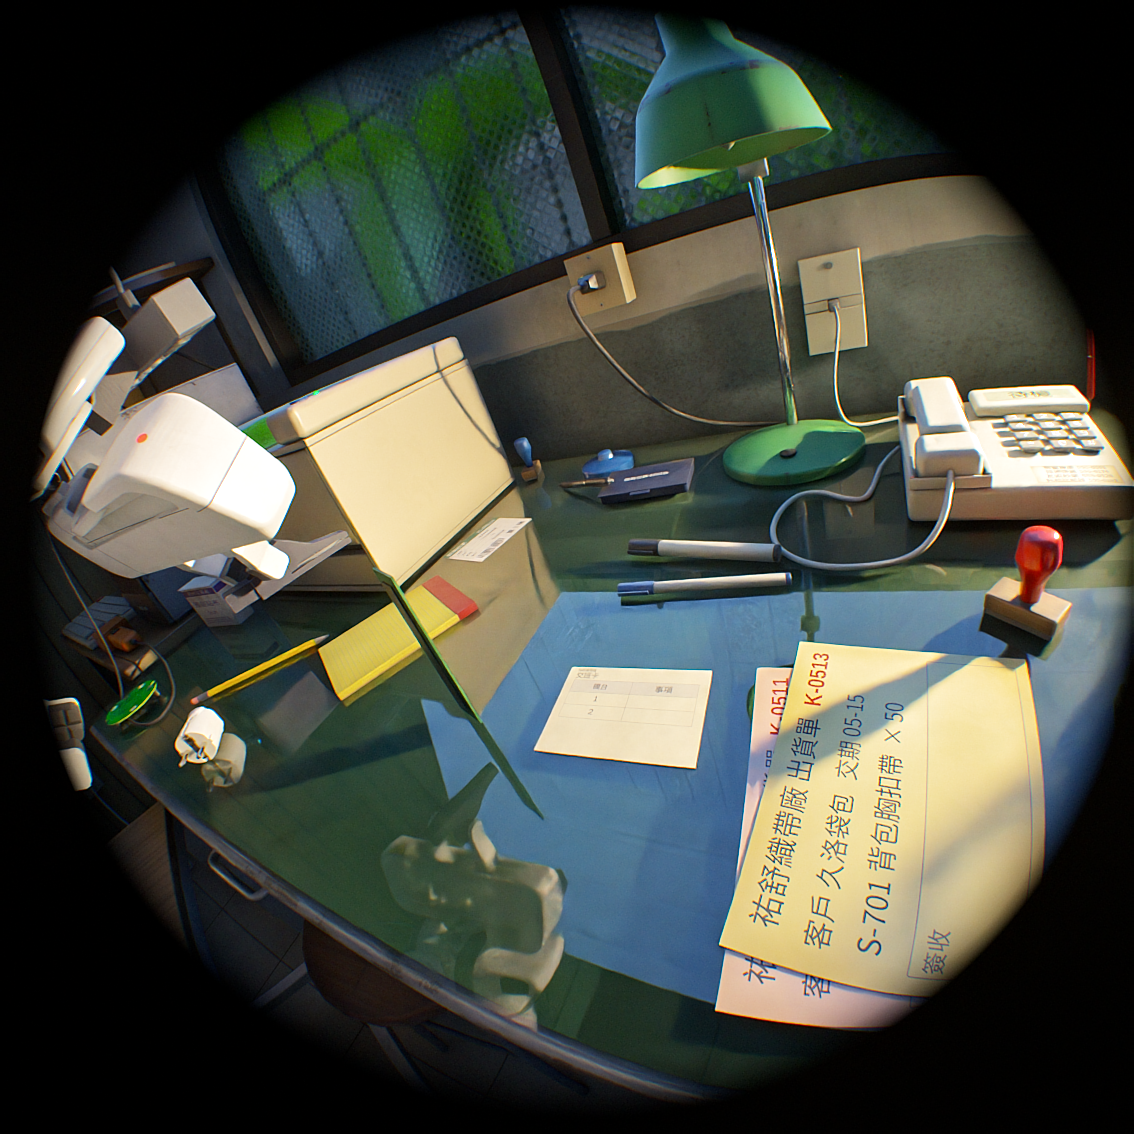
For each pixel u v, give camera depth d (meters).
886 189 0.464
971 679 0.249
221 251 0.879
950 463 0.340
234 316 0.951
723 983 0.174
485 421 0.720
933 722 0.237
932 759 0.221
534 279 0.702
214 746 0.399
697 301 0.618
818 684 0.283
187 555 0.253
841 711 0.263
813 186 0.507
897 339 0.550
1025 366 0.502
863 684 0.272
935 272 0.492
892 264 0.506
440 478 0.637
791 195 0.521
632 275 0.630
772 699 0.286
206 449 0.199
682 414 0.651
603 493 0.597
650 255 0.606
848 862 0.197
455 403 0.665
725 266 0.580
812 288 0.547
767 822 0.225
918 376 0.563
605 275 0.601
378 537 0.549
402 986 0.451
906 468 0.400
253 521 0.214
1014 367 0.508
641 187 0.360
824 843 0.208
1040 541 0.234
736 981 0.173
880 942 0.166
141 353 0.229
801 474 0.491
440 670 0.330
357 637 0.494
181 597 0.746
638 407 0.737
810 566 0.377
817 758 0.245
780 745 0.258
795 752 0.252
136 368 0.234
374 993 0.449
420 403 0.609
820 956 0.170
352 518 0.519
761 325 0.605
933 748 0.226
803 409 0.645
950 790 0.206
